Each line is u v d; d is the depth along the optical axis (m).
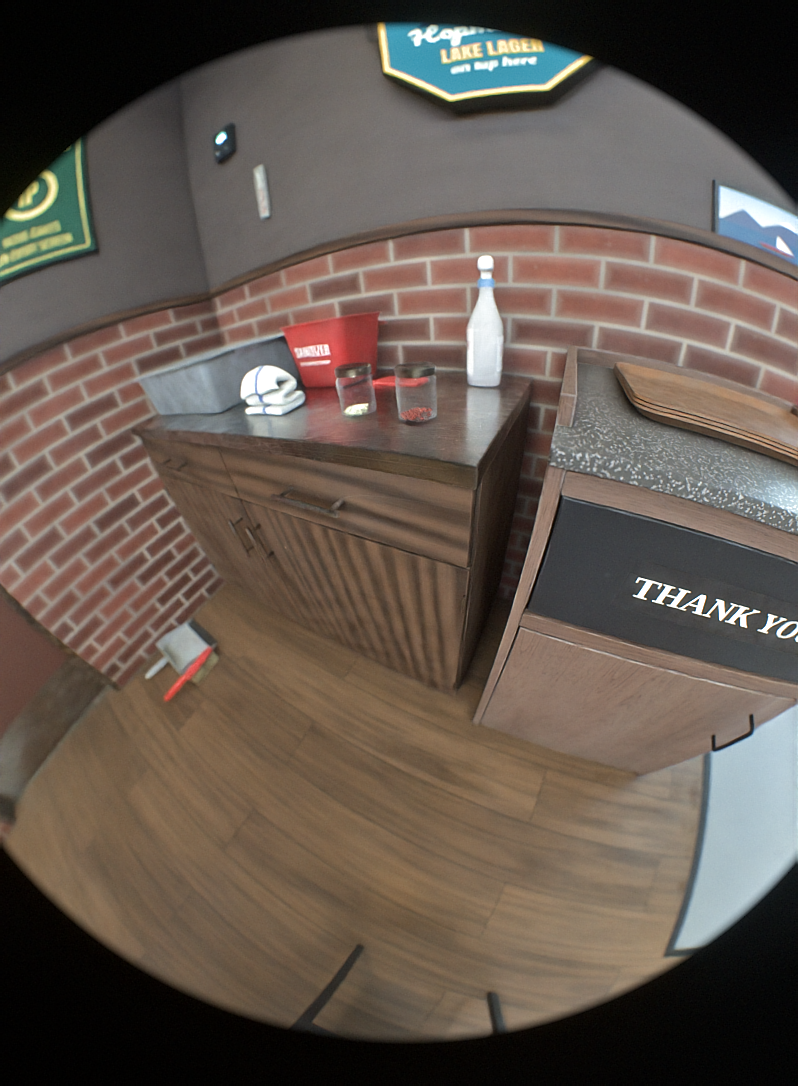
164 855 0.524
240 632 1.223
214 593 1.401
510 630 0.486
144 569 1.042
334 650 1.143
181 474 0.837
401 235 0.587
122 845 0.505
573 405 0.282
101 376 0.711
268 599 1.142
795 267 0.201
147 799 0.658
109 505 0.864
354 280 0.723
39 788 0.540
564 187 0.385
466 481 0.367
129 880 0.416
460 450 0.383
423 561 0.528
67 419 0.652
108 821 0.555
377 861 0.590
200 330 0.977
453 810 0.691
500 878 0.524
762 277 0.273
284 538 0.730
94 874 0.379
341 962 0.351
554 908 0.427
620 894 0.405
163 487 1.052
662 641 0.347
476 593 0.628
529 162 0.373
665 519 0.255
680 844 0.453
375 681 1.035
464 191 0.474
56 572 0.711
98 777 0.671
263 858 0.579
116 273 0.606
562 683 0.512
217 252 0.816
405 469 0.401
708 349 0.440
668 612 0.316
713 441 0.274
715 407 0.339
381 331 0.799
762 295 0.296
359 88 0.320
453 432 0.431
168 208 0.624
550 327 0.601
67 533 0.734
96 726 0.830
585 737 0.619
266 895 0.491
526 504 0.944
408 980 0.310
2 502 0.507
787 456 0.221
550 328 0.603
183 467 0.797
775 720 0.596
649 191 0.305
